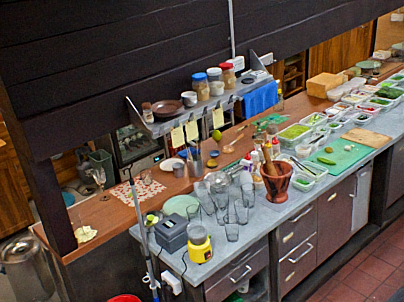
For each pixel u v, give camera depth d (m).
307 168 2.877
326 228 3.042
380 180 3.407
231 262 2.376
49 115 1.929
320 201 2.868
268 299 2.823
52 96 1.943
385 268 3.317
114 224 2.530
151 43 2.195
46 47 1.864
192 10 2.302
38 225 2.605
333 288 3.190
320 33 3.055
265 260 2.605
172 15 2.228
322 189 2.726
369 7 3.351
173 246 2.314
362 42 5.503
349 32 5.581
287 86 6.374
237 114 5.725
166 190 2.783
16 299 3.382
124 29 2.074
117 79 2.129
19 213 4.019
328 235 3.095
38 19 1.812
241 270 2.466
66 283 2.484
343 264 3.351
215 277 2.320
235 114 5.757
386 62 4.338
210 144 3.272
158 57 2.248
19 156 2.120
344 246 3.434
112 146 4.499
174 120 2.152
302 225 2.809
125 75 2.151
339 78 3.812
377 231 3.588
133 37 2.118
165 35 2.236
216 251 2.320
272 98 2.539
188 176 2.904
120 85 2.150
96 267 2.505
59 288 3.236
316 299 3.119
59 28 1.876
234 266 2.407
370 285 3.190
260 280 2.806
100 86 2.080
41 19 1.819
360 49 5.558
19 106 1.866
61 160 4.708
